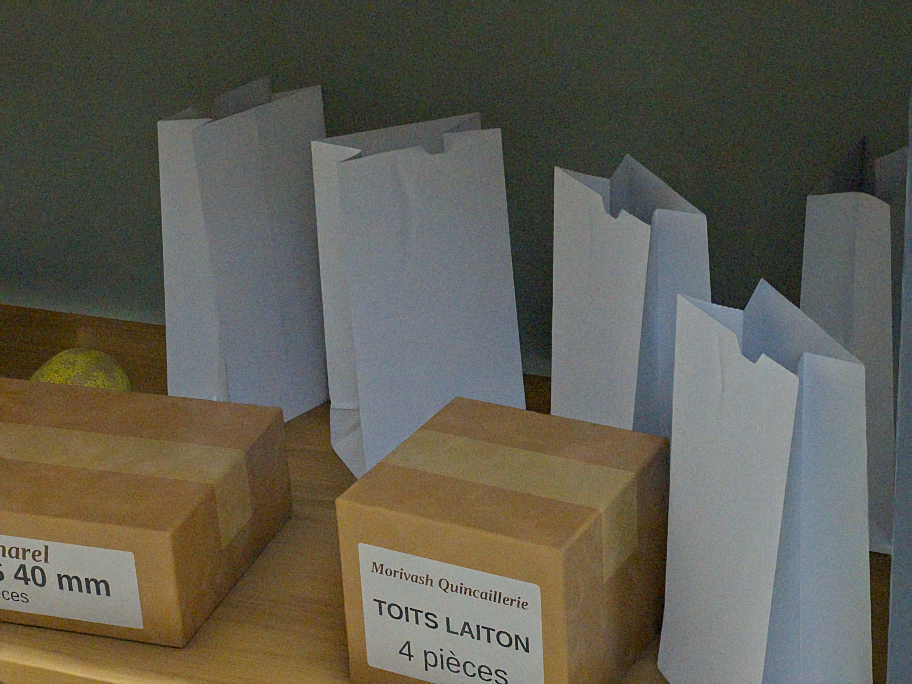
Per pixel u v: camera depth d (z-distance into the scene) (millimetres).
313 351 1633
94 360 1580
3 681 1347
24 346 1776
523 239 1671
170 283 1585
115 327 1803
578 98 1601
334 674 1303
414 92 1655
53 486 1365
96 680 1314
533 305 1692
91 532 1320
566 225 1390
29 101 1804
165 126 1526
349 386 1541
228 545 1387
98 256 1844
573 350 1410
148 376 1710
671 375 1365
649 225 1397
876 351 1356
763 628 1149
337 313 1518
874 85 1507
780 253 1589
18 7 1768
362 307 1462
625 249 1320
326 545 1447
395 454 1284
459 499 1228
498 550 1191
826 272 1347
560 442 1287
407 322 1481
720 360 1160
